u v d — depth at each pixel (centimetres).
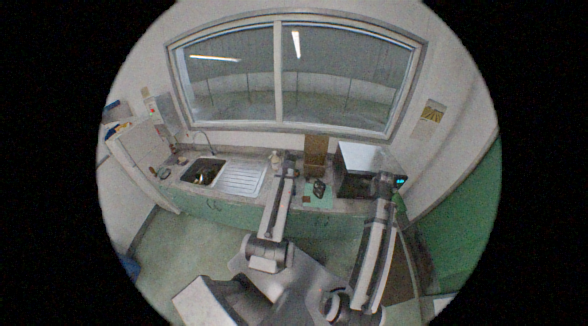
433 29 36.6
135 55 48.5
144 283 61.0
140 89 75.6
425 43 46.1
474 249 42.6
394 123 95.8
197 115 508.4
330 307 22.5
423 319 51.0
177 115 100.5
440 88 63.7
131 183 99.9
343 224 102.3
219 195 88.0
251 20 54.6
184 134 119.6
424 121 85.9
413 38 47.1
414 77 66.0
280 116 104.1
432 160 112.1
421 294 77.5
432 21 32.8
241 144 124.7
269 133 113.9
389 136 105.1
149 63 60.2
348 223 100.6
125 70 54.3
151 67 63.5
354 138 109.0
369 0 38.3
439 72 56.0
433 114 79.4
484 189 47.6
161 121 85.9
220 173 105.9
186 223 142.2
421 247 108.5
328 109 576.7
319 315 28.5
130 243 81.7
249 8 47.5
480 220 45.8
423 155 110.8
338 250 136.1
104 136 70.7
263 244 33.8
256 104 606.9
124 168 83.4
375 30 52.6
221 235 139.9
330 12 48.5
